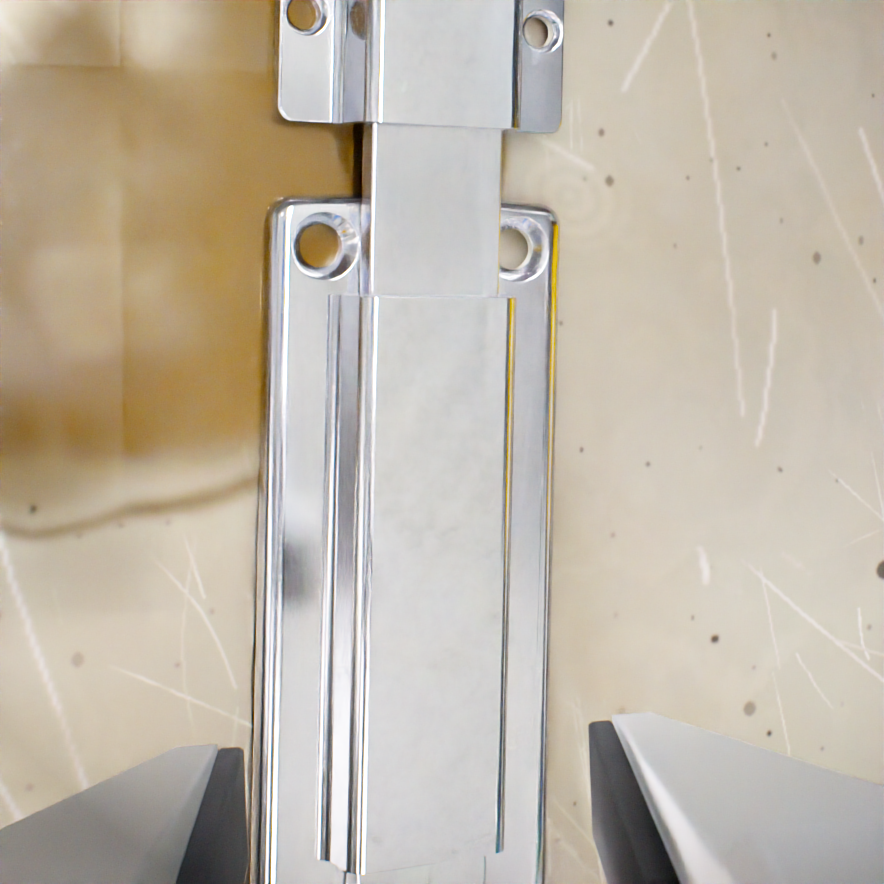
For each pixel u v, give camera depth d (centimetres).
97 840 9.9
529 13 17.5
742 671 19.1
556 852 18.1
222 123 16.4
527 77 17.5
